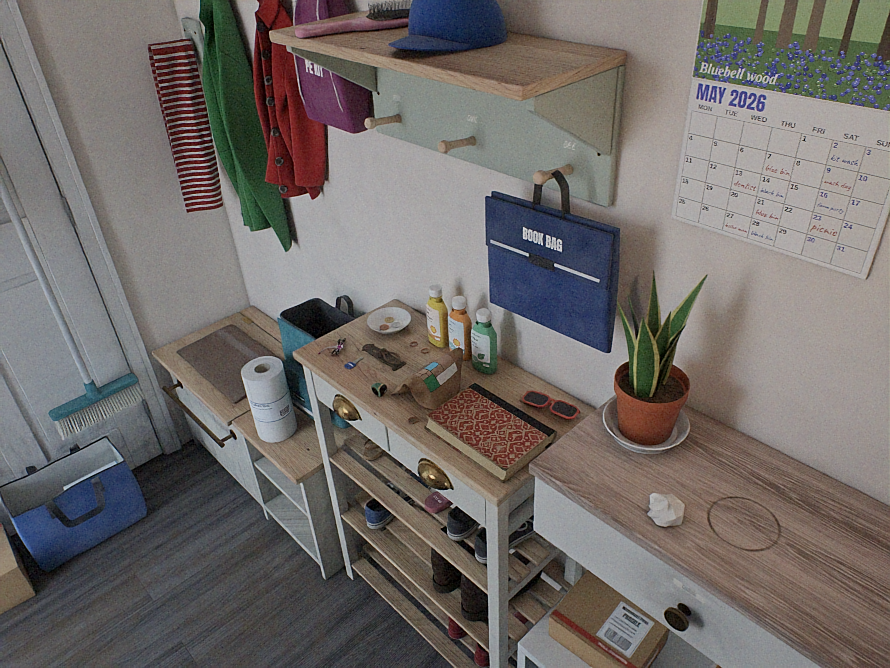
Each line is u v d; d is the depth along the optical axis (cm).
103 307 221.8
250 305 260.6
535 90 91.2
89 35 189.0
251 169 189.8
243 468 225.8
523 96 90.0
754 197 97.3
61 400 224.3
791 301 100.5
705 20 91.5
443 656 182.2
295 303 229.5
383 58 106.6
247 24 176.6
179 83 199.4
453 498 138.2
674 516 99.9
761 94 90.6
